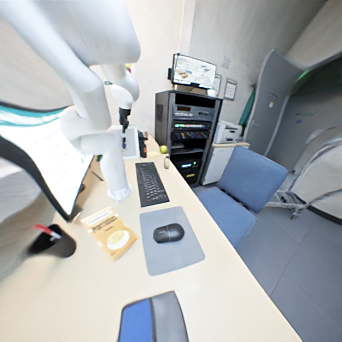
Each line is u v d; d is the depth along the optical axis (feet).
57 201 0.709
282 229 3.282
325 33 3.415
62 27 0.368
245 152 2.391
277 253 2.539
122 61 0.543
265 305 0.610
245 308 0.589
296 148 6.550
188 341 0.486
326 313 1.856
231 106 4.930
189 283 0.761
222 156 4.475
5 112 0.402
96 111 0.720
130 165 2.354
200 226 1.285
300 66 3.389
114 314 0.534
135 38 0.462
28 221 0.744
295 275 2.128
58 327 0.523
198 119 3.280
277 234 3.141
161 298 0.628
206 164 4.715
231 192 2.907
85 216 1.240
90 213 1.291
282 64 3.110
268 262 2.359
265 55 3.591
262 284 1.956
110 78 0.981
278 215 3.918
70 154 1.071
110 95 3.077
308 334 1.663
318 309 1.859
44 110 0.554
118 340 0.479
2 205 0.578
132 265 0.871
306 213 3.841
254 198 2.383
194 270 0.868
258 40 3.166
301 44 3.680
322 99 4.971
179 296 0.654
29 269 0.678
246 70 3.841
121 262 0.877
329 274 2.274
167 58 2.896
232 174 2.778
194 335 0.507
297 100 5.612
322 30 3.456
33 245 0.604
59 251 0.654
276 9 2.940
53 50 0.357
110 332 0.501
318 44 3.460
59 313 0.546
